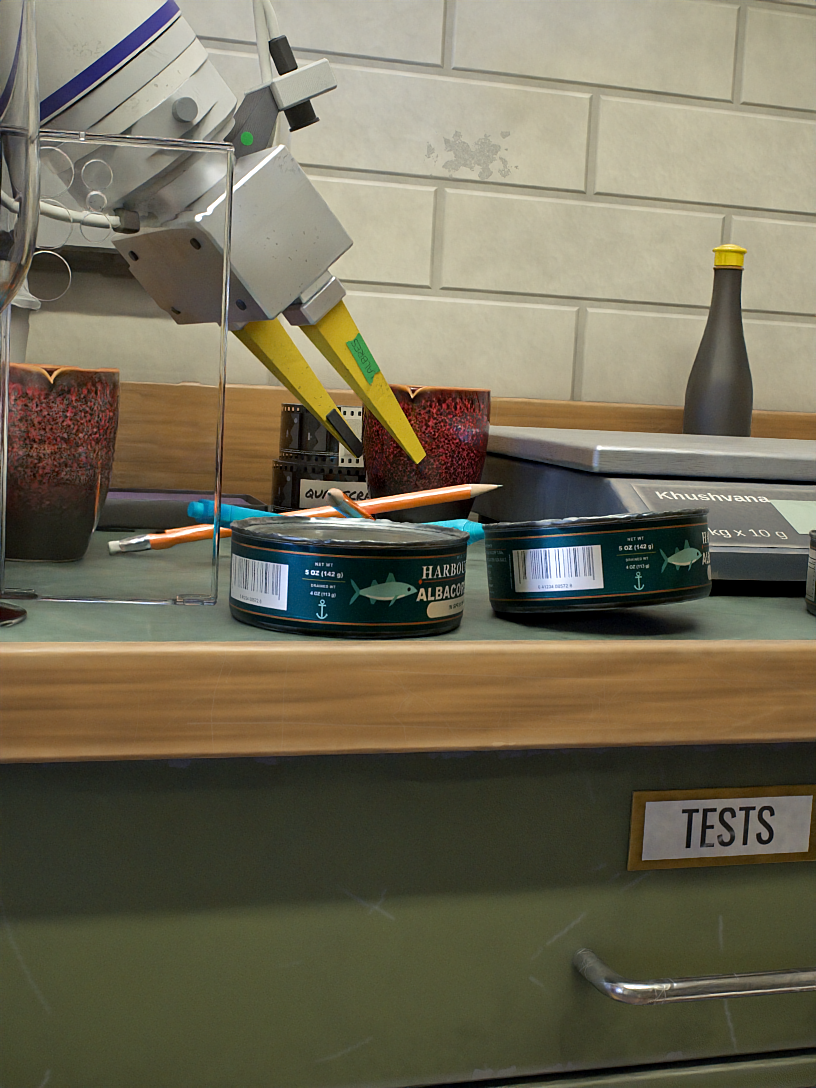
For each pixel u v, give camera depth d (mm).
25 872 475
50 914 479
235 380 995
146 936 489
